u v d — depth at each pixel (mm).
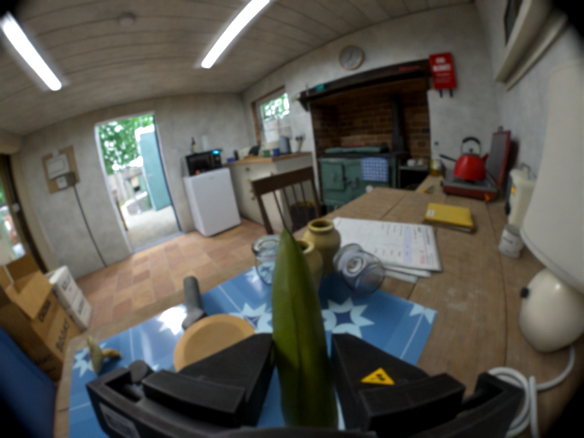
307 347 91
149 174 4266
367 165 1680
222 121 2770
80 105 1177
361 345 87
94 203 1734
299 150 2354
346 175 2001
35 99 576
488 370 99
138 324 255
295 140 2296
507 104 506
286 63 1939
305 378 79
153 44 924
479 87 745
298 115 2155
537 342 73
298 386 77
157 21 698
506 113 548
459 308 200
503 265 231
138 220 3996
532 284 113
